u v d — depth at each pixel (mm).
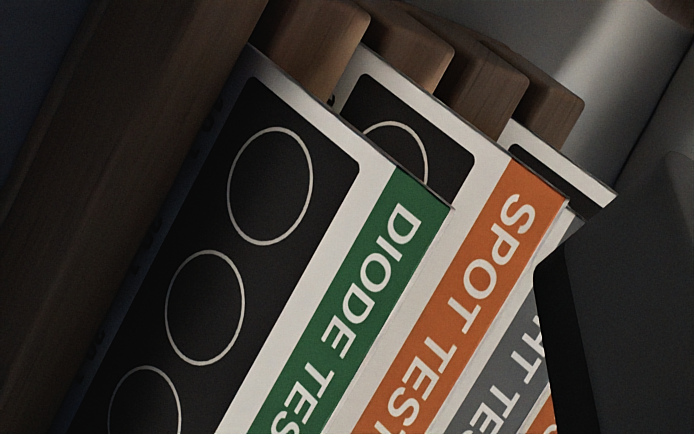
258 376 238
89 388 266
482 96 281
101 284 255
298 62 253
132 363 259
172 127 246
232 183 248
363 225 228
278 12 249
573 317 50
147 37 243
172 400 251
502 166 239
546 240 257
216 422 243
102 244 251
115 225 250
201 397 246
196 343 249
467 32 306
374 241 226
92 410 264
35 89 263
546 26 325
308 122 238
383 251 224
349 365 226
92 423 264
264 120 245
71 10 259
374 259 225
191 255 252
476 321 238
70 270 250
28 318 254
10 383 256
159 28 241
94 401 264
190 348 249
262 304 240
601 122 351
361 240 228
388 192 225
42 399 262
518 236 235
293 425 232
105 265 254
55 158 257
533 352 256
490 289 237
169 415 251
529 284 259
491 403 260
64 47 262
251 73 249
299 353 233
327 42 254
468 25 312
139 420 256
